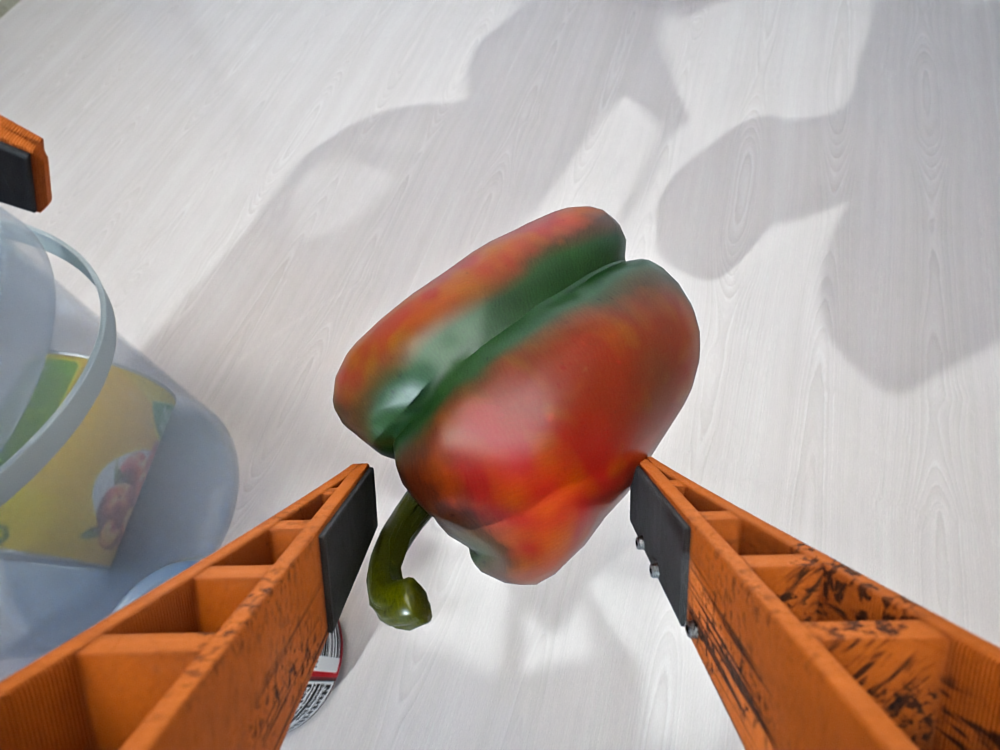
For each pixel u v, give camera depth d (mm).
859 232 350
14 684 53
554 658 261
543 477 100
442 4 534
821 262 343
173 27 578
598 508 110
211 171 461
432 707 258
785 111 408
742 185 380
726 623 73
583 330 109
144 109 515
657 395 113
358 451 324
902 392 299
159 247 426
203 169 463
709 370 319
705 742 238
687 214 375
